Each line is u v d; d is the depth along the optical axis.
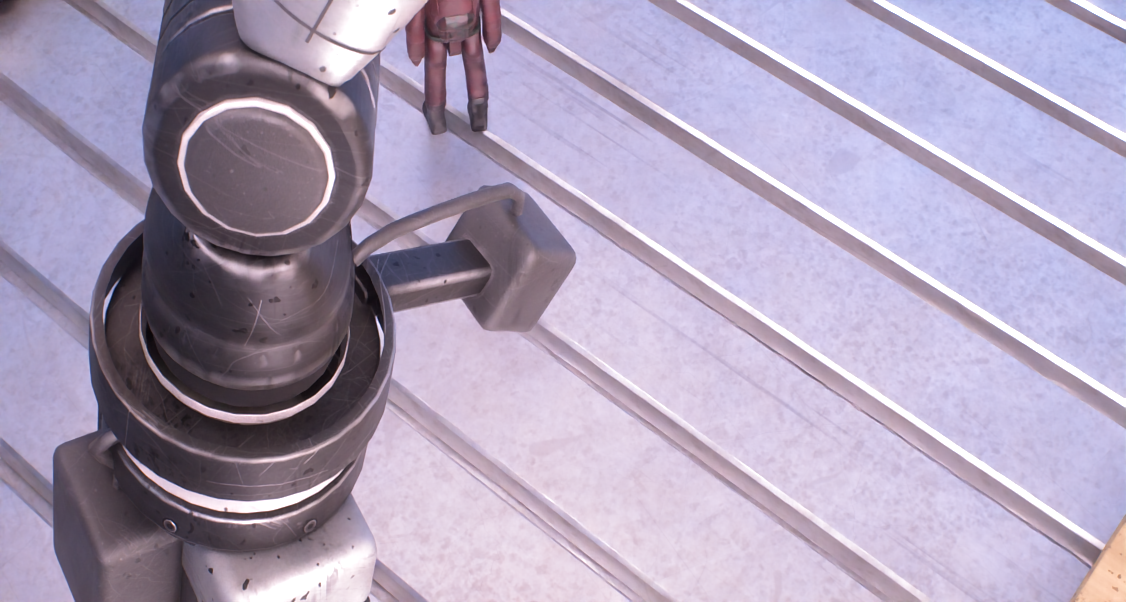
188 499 0.402
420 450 0.663
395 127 0.764
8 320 0.705
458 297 0.450
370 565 0.424
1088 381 0.676
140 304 0.406
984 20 0.796
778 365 0.683
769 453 0.658
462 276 0.446
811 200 0.734
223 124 0.339
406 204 0.737
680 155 0.751
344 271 0.391
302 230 0.360
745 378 0.679
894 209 0.730
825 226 0.732
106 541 0.412
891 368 0.681
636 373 0.682
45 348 0.696
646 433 0.665
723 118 0.763
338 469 0.404
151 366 0.399
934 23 0.796
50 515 0.664
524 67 0.785
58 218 0.737
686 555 0.633
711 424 0.667
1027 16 0.797
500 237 0.452
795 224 0.726
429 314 0.702
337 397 0.408
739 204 0.733
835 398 0.673
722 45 0.790
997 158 0.745
